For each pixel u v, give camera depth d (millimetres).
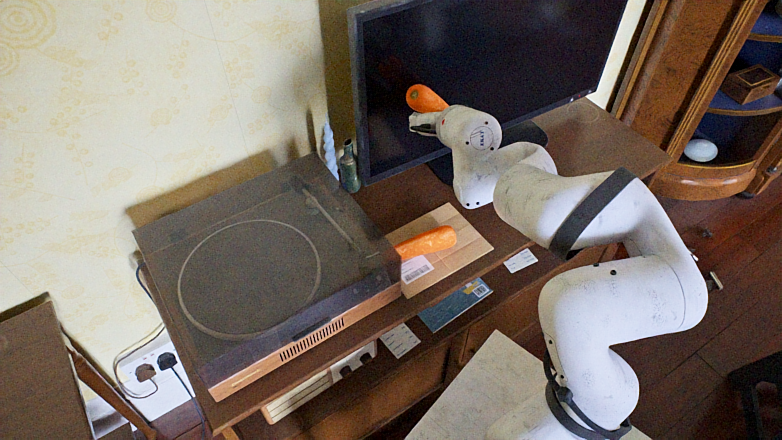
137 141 1059
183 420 1695
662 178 2140
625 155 1418
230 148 1200
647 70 1914
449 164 1379
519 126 1472
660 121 1992
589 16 1263
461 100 1236
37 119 925
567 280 545
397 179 1365
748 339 1867
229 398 1006
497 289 1463
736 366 1804
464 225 1265
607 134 1471
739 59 2022
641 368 1801
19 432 967
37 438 960
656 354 1832
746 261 2077
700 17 1691
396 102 1135
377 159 1229
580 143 1448
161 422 1691
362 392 1291
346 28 1165
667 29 1783
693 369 1797
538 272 1498
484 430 1035
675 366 1805
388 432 1637
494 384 1093
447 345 1412
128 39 923
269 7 1032
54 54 873
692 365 1806
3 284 1099
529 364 1120
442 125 896
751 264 2067
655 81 1914
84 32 877
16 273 1100
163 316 1117
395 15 981
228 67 1066
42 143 957
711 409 1712
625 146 1440
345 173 1279
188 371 1040
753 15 1612
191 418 1699
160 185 1159
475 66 1182
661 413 1704
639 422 1687
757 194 2298
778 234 2160
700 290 539
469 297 1442
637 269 548
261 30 1054
